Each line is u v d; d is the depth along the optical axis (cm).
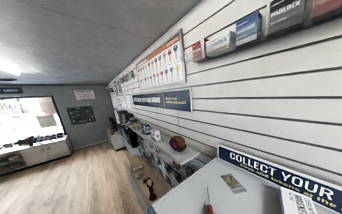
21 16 52.4
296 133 35.9
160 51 82.6
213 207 35.0
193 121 73.0
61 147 258.3
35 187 180.0
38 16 53.1
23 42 74.7
